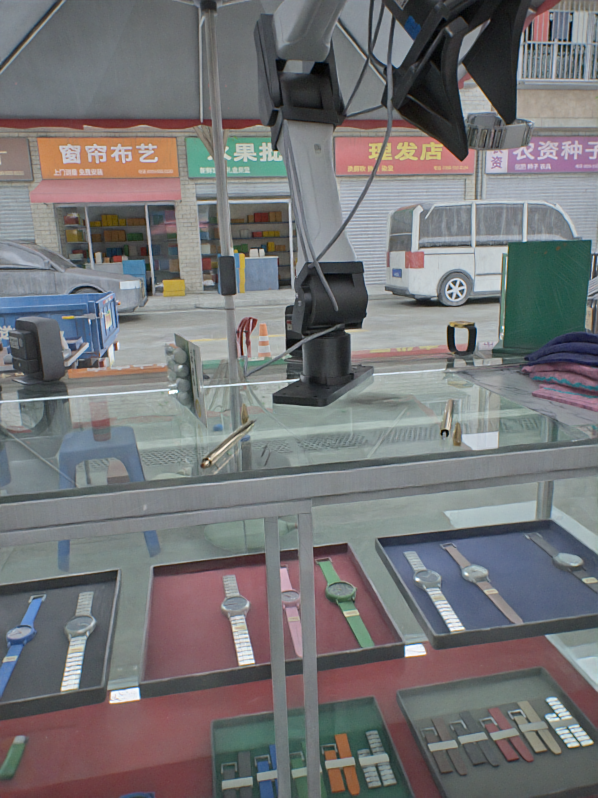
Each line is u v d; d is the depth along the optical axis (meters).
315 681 0.553
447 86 0.505
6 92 3.551
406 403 0.687
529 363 0.748
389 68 0.553
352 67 3.669
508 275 0.953
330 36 0.706
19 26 3.060
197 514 0.493
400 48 3.378
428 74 0.522
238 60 3.507
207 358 6.620
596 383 0.642
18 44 3.232
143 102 3.752
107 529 0.482
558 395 0.679
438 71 0.500
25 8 2.927
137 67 3.463
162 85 3.631
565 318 0.934
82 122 3.844
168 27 3.231
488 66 0.565
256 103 3.875
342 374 0.751
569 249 0.909
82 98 3.655
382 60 3.583
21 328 0.883
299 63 3.569
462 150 0.554
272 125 0.759
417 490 0.538
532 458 0.538
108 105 3.741
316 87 0.740
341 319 0.722
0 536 0.467
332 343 0.736
